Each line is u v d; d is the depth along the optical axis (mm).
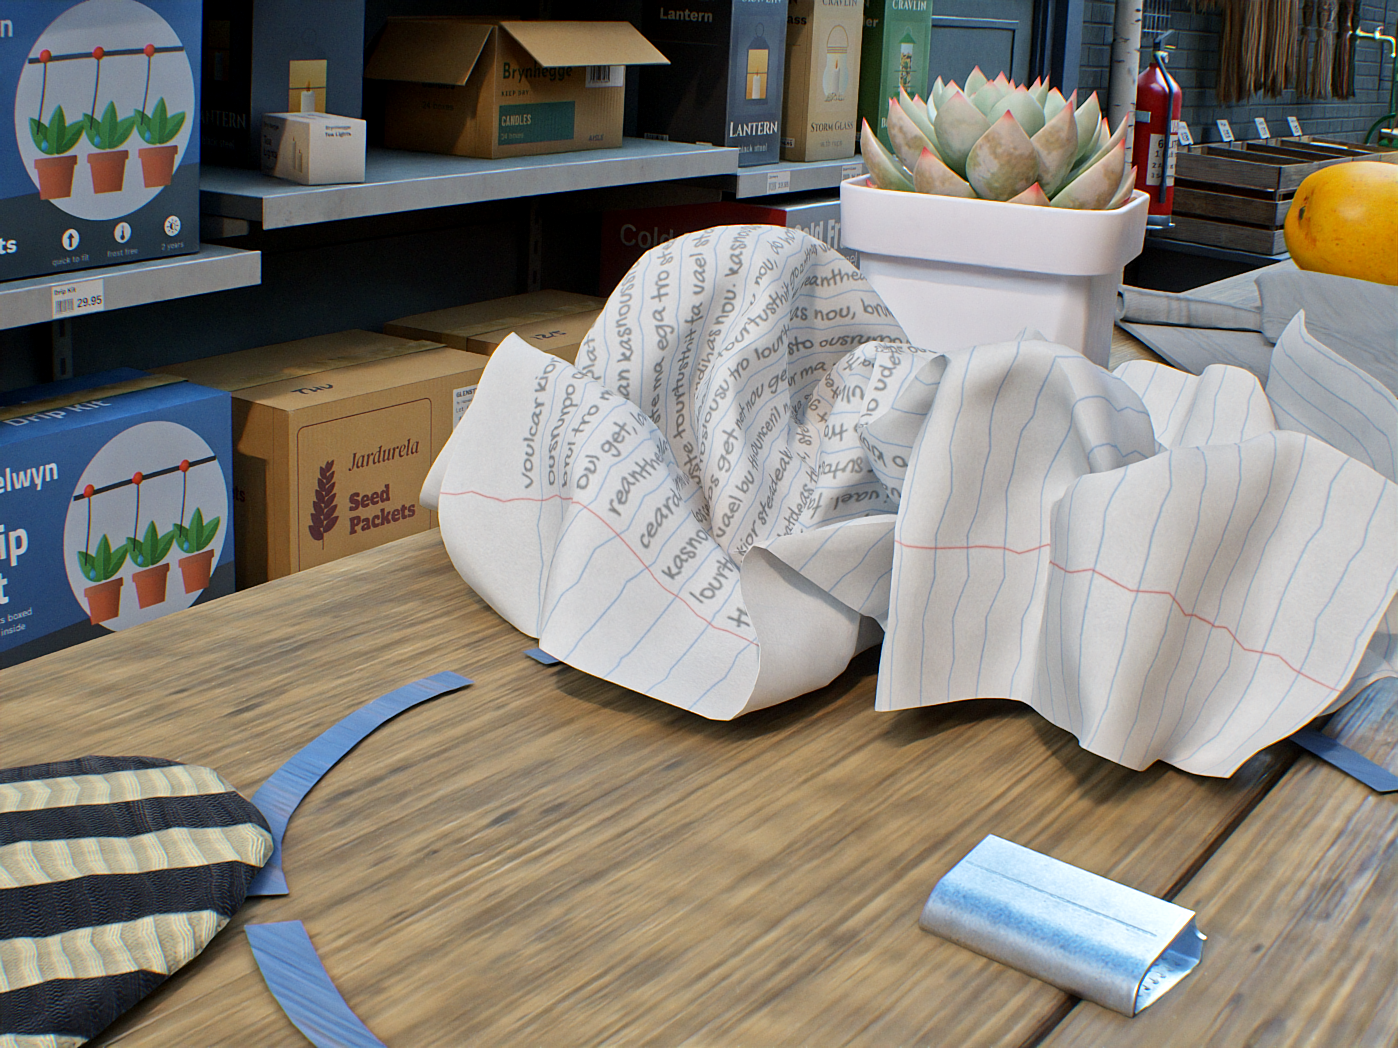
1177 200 5299
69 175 1781
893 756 284
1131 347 622
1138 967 212
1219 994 217
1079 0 4666
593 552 300
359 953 218
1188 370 564
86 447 1827
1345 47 6659
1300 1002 215
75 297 1769
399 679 303
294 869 237
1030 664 294
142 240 1880
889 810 265
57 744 268
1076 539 264
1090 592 261
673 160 2586
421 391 2259
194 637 315
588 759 277
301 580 347
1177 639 265
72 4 1732
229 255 1937
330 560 2189
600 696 301
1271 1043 206
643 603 302
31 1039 185
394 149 2500
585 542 300
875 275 435
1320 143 6566
